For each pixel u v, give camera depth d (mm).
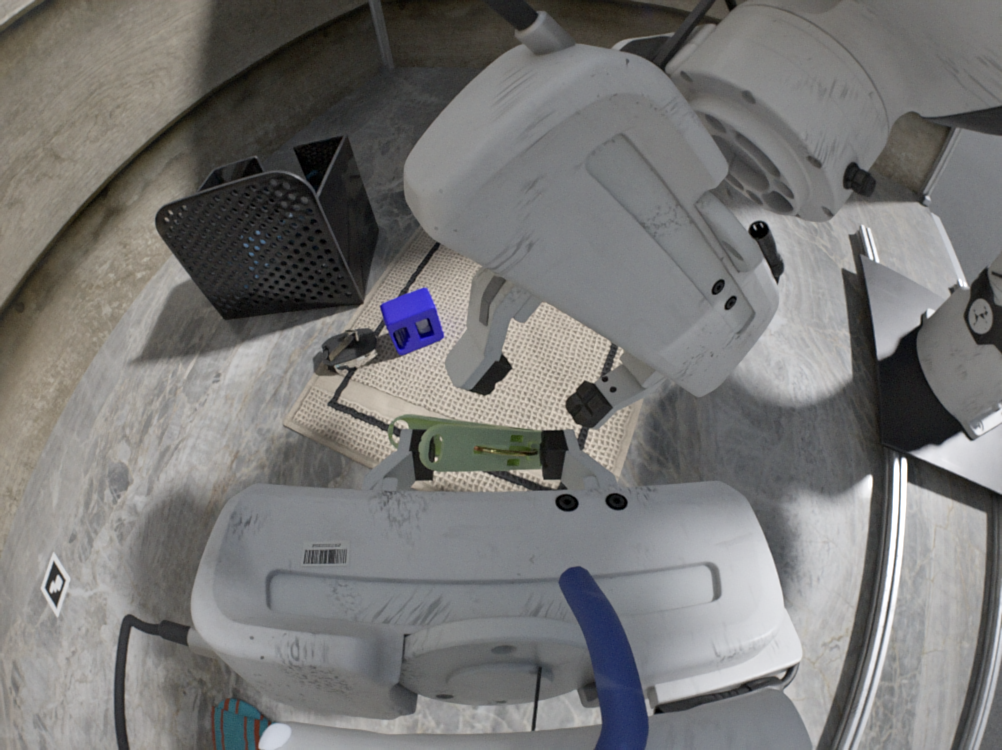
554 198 111
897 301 409
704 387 223
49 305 387
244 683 283
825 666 256
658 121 98
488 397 408
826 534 316
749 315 199
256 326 480
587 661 107
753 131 118
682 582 125
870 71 88
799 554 311
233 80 545
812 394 386
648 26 617
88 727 225
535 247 120
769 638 103
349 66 782
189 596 322
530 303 144
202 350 470
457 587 123
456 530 138
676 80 137
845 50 87
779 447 363
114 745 222
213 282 426
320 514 139
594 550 133
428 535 136
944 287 453
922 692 211
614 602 120
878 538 303
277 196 340
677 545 134
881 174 608
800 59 95
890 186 588
